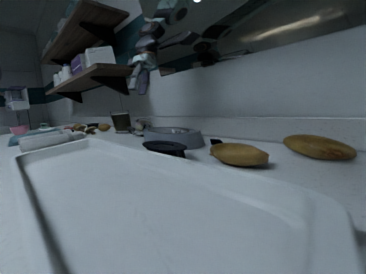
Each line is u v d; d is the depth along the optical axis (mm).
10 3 1357
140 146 334
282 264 81
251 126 296
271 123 273
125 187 172
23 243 115
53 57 886
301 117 248
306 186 146
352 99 212
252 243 94
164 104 462
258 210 120
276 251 88
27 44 1812
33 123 1636
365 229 98
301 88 247
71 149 332
